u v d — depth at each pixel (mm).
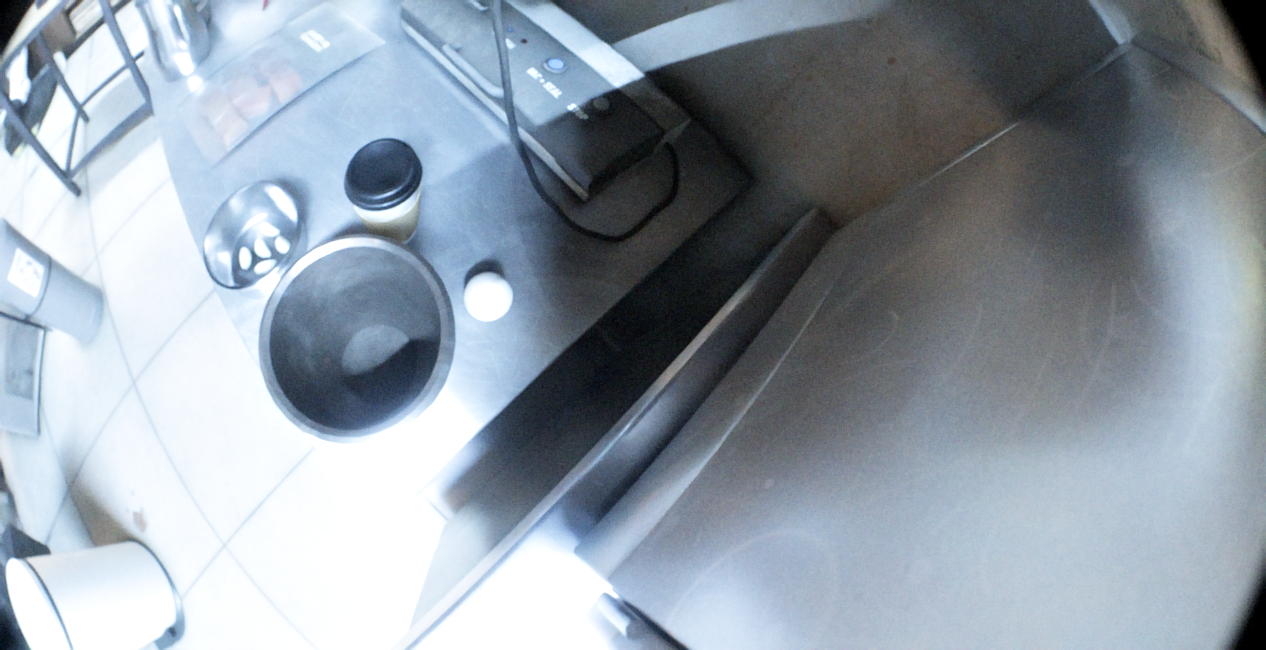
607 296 440
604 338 1276
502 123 452
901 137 382
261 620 718
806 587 114
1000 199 185
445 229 400
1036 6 173
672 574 178
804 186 522
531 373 394
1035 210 146
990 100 278
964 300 160
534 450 805
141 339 752
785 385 259
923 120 350
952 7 241
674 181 498
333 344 296
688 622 140
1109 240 87
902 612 79
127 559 474
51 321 423
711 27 440
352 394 302
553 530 317
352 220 368
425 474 339
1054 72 203
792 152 499
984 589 64
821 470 161
